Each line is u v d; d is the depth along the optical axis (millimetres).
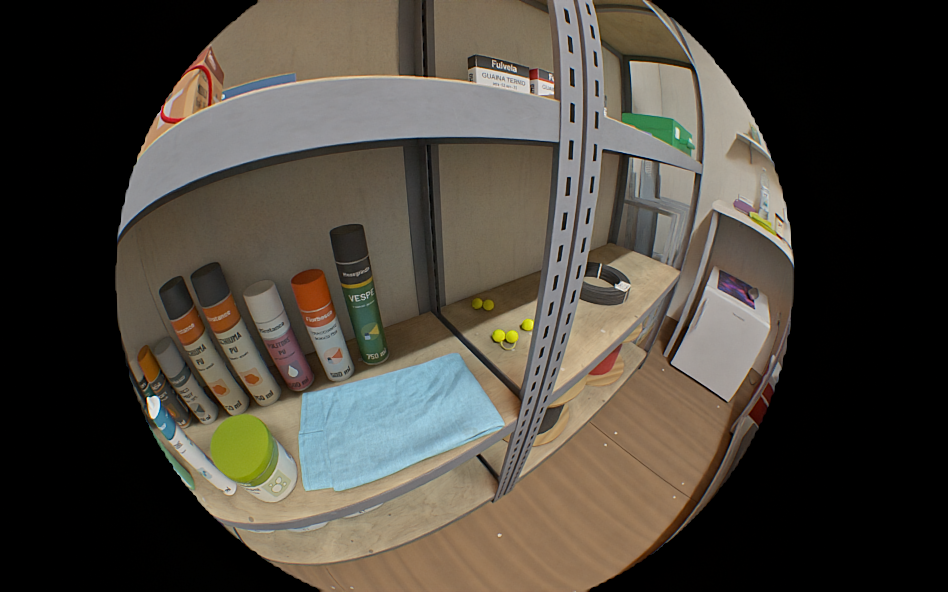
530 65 595
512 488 720
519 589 365
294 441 371
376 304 513
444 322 720
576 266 320
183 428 302
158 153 66
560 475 761
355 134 137
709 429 715
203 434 318
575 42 182
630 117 586
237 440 257
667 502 505
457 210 668
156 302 320
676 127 498
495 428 407
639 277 875
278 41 288
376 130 142
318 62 359
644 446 782
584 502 643
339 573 391
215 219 372
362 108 132
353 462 344
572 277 325
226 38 191
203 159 92
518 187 749
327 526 514
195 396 325
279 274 488
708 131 916
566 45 179
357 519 559
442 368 521
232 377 395
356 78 122
